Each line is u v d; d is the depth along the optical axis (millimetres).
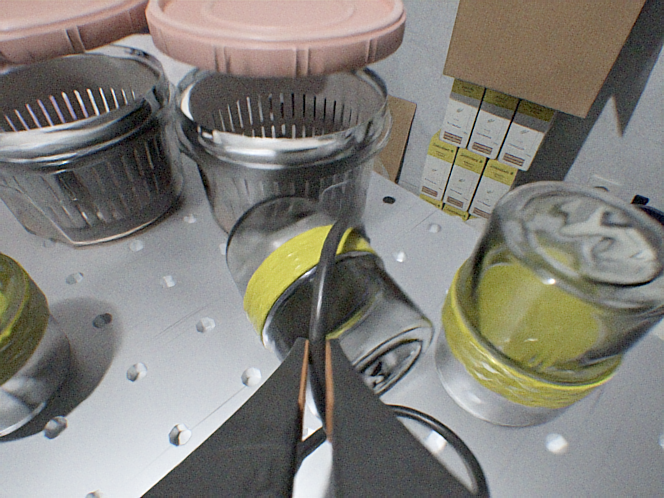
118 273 293
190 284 288
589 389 167
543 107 893
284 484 71
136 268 297
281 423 91
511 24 782
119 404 224
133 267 297
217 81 315
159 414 221
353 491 69
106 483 195
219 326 264
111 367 240
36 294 197
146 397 228
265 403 100
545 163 1150
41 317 196
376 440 85
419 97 1264
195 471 73
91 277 289
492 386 181
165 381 235
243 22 221
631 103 938
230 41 188
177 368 242
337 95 341
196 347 252
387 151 1407
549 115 896
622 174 1042
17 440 207
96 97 352
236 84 330
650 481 205
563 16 720
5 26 188
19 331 179
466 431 221
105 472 199
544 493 200
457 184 1152
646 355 260
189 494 66
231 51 189
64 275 289
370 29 202
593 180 1086
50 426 217
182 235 324
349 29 197
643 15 829
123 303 274
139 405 224
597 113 994
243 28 211
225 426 89
